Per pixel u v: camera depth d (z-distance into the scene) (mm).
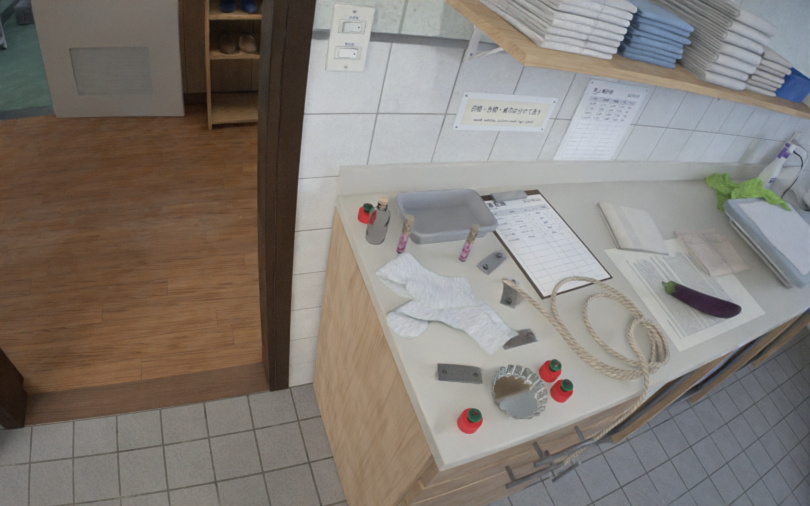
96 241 1768
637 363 804
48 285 1562
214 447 1334
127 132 2322
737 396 1932
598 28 603
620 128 1143
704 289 1033
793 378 2102
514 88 936
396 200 935
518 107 974
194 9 2241
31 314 1458
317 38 710
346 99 823
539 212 1084
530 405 712
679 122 1222
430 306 805
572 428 819
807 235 1260
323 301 1222
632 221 1137
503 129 1009
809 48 1173
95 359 1421
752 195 1384
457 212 1014
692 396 1851
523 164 1098
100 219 1856
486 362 755
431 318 783
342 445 1245
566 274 949
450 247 933
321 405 1465
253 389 1507
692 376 1308
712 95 766
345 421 1164
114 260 1727
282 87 752
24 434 1169
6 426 1143
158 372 1457
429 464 703
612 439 1654
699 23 733
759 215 1246
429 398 686
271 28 675
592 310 895
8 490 1040
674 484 1551
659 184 1362
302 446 1409
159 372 1458
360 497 1134
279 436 1414
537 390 732
